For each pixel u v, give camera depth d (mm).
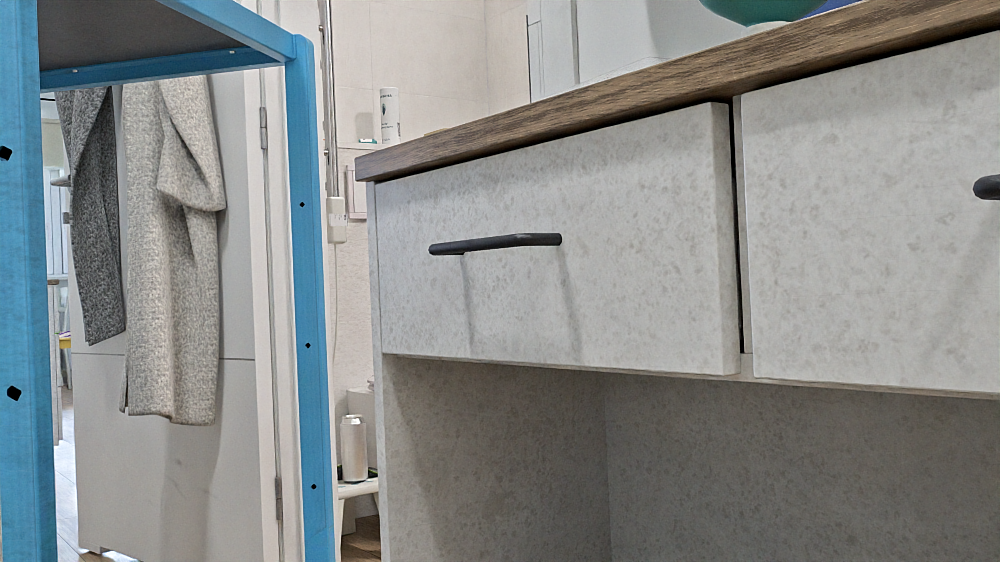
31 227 673
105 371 2368
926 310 442
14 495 672
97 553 2461
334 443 2000
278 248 1949
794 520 858
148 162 1894
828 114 483
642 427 1018
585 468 1046
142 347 1843
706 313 555
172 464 2143
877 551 790
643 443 1017
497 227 728
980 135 419
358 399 2591
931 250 439
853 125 471
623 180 610
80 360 2468
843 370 480
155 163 1902
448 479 933
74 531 2713
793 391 855
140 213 1880
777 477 872
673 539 985
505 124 695
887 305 459
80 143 2147
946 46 431
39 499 669
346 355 2719
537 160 684
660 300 585
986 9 404
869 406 792
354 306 2741
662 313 584
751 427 896
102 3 960
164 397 1833
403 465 902
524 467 993
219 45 1138
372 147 2793
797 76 509
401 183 849
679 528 977
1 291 675
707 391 940
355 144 2758
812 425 839
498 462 972
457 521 938
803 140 496
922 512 756
